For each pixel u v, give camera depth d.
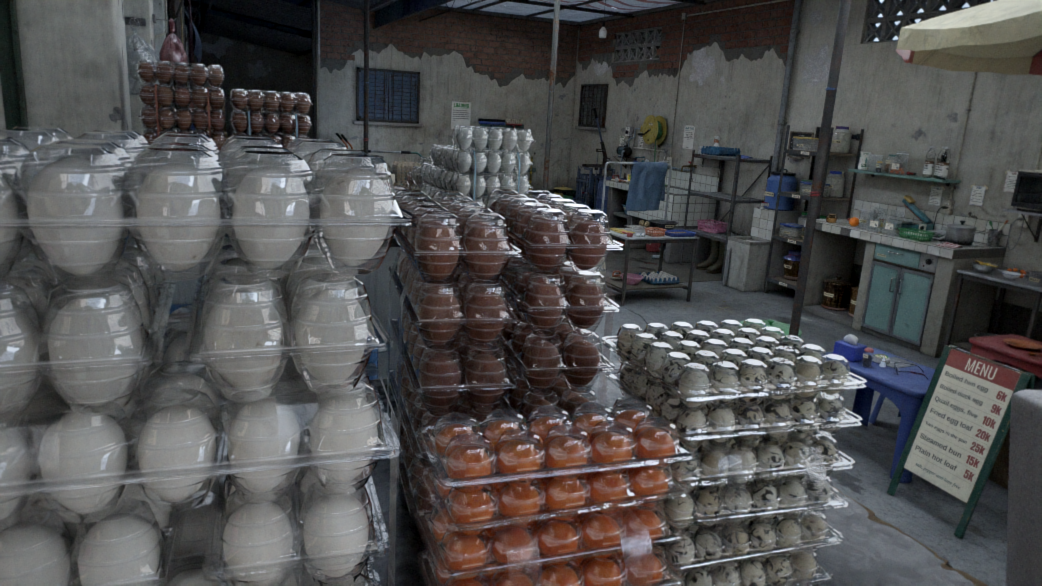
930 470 3.144
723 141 8.258
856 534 0.875
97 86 2.133
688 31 8.746
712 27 8.344
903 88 6.129
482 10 10.647
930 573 0.806
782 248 7.217
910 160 6.098
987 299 5.458
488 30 10.661
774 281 7.056
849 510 0.930
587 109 11.020
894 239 5.610
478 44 10.653
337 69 9.976
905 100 6.116
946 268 5.265
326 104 10.031
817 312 6.413
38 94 2.081
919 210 5.941
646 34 9.620
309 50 14.244
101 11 2.092
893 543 0.861
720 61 8.246
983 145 5.525
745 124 7.915
